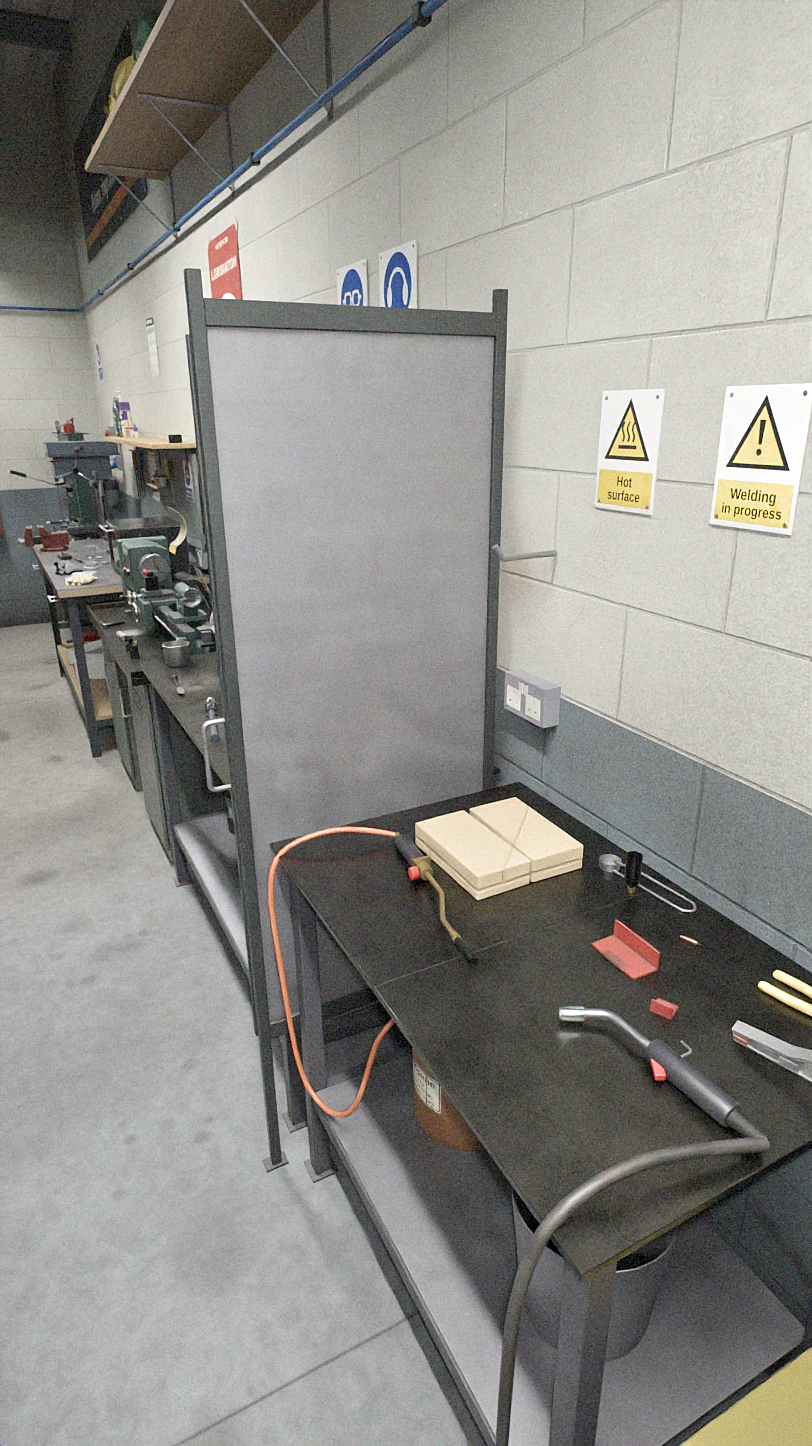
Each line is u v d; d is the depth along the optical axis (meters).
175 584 3.229
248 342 1.334
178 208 3.596
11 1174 1.930
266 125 2.567
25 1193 1.882
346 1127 1.733
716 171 1.163
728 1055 1.085
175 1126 2.055
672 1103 1.011
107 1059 2.271
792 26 1.029
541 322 1.559
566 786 1.755
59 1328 1.604
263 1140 2.013
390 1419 1.454
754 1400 0.913
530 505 1.693
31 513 6.707
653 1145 0.954
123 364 5.363
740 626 1.267
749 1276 1.428
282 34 2.297
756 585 1.227
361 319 1.399
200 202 3.150
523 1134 0.970
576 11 1.343
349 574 1.550
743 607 1.256
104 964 2.662
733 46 1.106
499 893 1.454
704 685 1.354
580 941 1.321
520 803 1.675
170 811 2.993
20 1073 2.225
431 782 1.802
